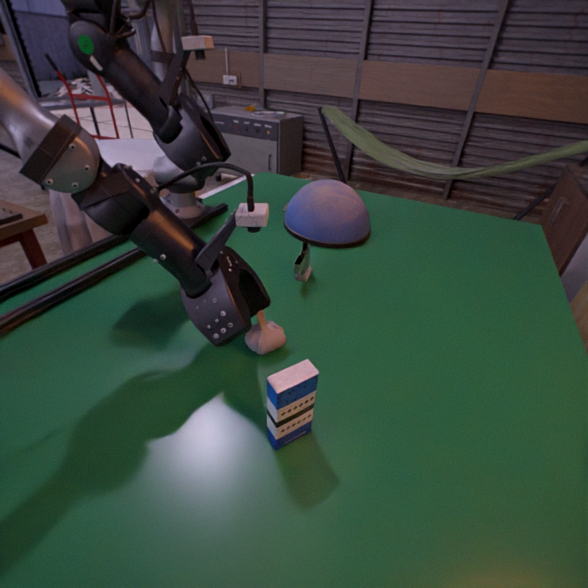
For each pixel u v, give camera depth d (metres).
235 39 3.757
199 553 0.321
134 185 0.397
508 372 0.536
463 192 3.563
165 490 0.364
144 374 0.491
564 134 2.969
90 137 0.393
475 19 2.843
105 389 0.466
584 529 0.357
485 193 3.479
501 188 3.397
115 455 0.392
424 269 0.791
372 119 3.562
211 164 0.425
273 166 3.557
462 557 0.330
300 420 0.401
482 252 0.882
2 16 4.737
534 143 3.091
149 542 0.325
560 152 2.541
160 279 0.693
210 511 0.350
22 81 5.455
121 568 0.308
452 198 3.638
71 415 0.431
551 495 0.384
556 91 2.796
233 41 3.762
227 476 0.380
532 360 0.562
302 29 3.426
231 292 0.448
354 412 0.459
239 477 0.380
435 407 0.473
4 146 0.378
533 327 0.635
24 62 5.115
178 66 0.513
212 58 3.874
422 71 3.108
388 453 0.414
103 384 0.472
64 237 2.002
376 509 0.361
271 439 0.409
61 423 0.421
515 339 0.603
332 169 4.027
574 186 1.706
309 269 0.741
